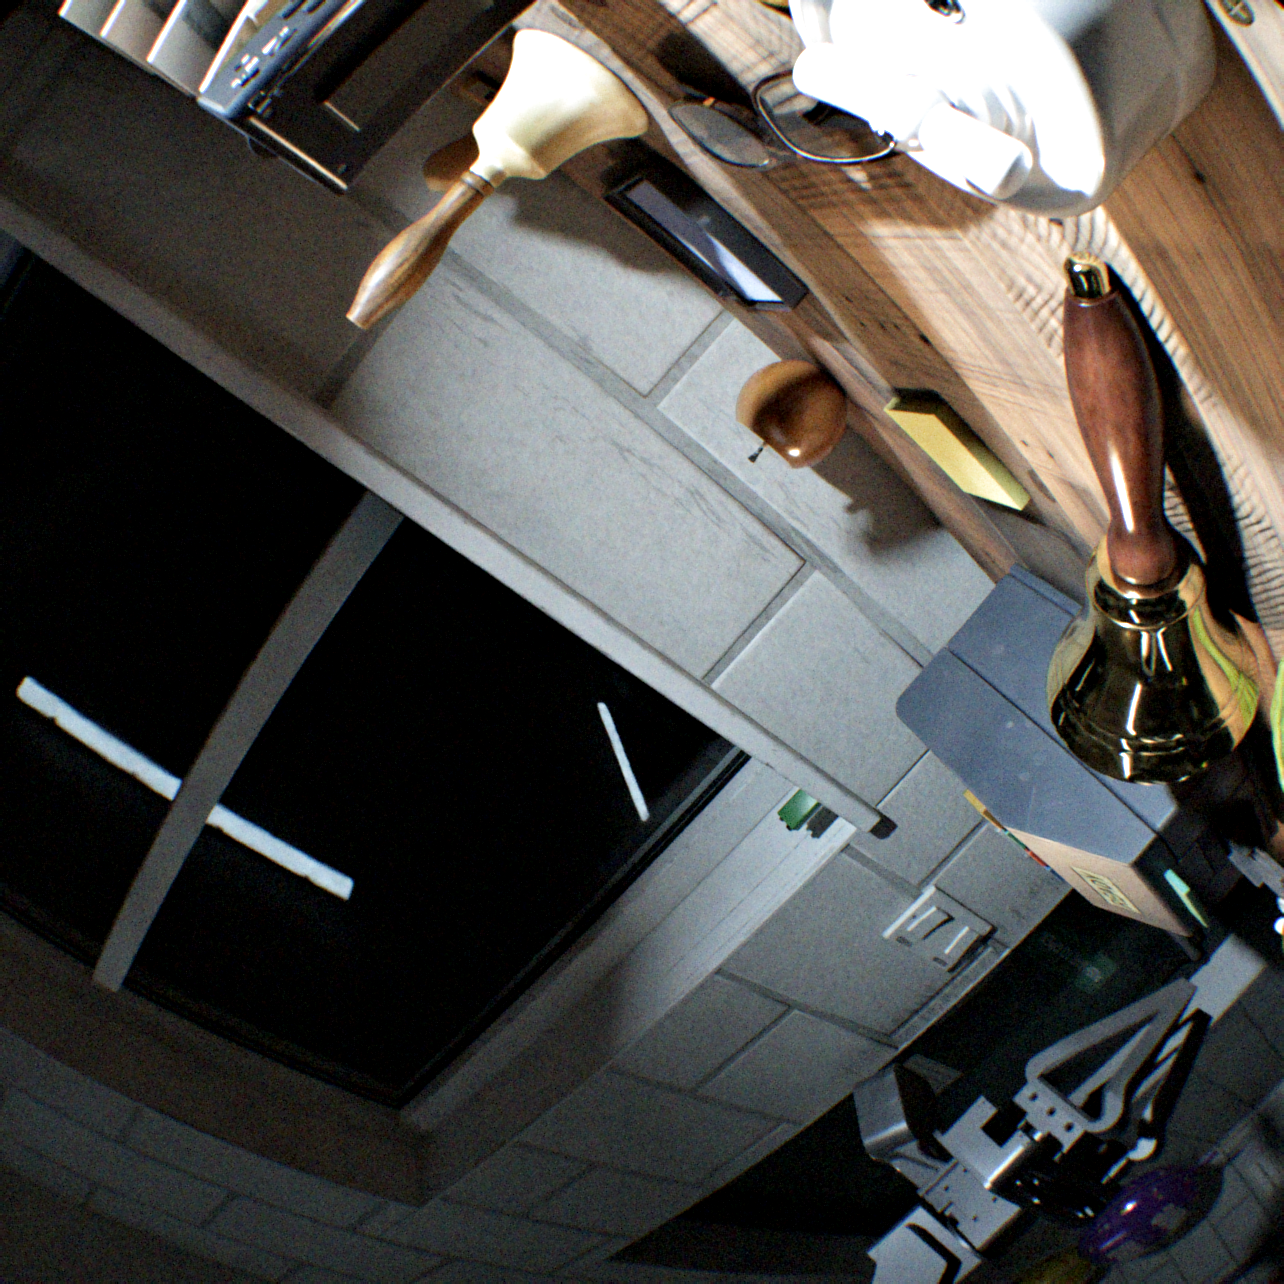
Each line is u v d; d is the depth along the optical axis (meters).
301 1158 0.956
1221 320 0.153
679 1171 1.093
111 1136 0.846
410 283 0.335
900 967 0.977
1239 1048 1.627
